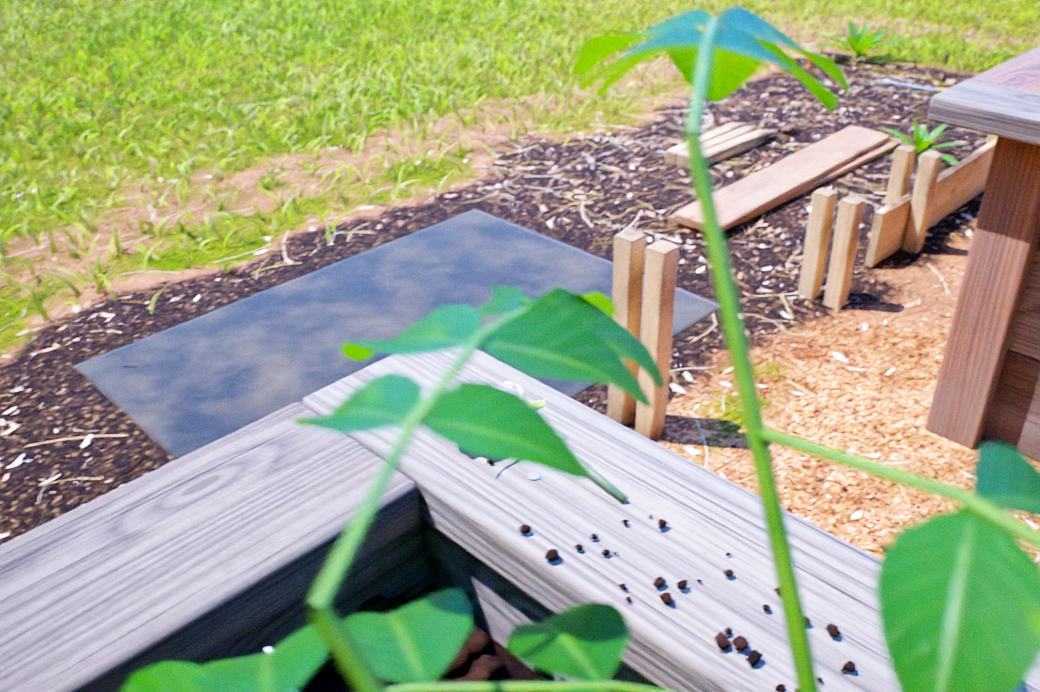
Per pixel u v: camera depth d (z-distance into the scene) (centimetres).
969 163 242.8
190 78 358.4
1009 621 14.2
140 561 53.8
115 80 364.1
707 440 160.8
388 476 17.8
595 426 64.8
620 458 61.7
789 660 47.1
